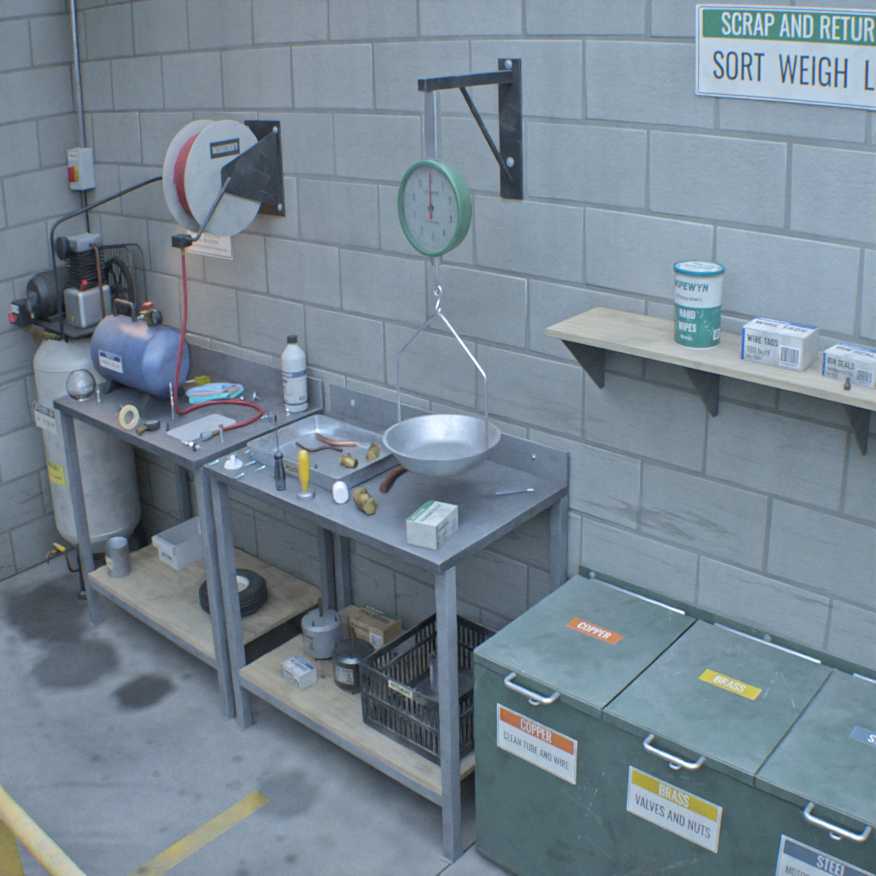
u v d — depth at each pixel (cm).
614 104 266.3
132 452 451.8
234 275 394.7
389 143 323.9
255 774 338.7
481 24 288.4
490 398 321.7
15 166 431.5
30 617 433.3
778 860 223.9
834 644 260.0
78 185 446.7
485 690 277.0
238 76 365.3
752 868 229.6
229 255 393.3
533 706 266.1
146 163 418.2
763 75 235.7
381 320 346.1
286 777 337.1
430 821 315.9
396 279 336.7
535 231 294.4
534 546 324.2
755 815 225.7
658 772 242.6
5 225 433.6
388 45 314.0
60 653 407.3
